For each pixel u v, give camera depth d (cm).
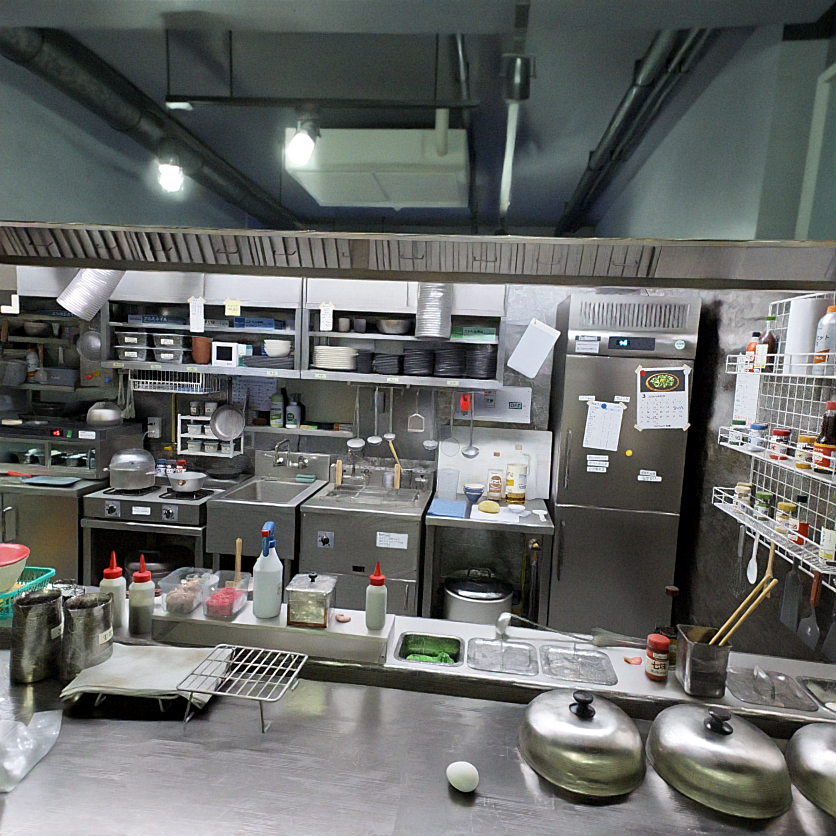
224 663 134.2
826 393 189.5
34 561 312.0
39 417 339.1
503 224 47.7
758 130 44.9
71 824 95.0
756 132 44.9
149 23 49.6
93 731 116.8
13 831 93.6
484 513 292.0
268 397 353.0
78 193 51.8
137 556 315.3
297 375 311.7
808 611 192.8
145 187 51.0
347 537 292.1
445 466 338.1
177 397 360.1
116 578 156.0
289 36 48.4
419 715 125.7
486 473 331.8
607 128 46.1
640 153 46.0
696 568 289.8
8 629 153.7
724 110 45.1
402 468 347.6
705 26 44.7
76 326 363.4
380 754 113.2
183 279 314.9
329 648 151.0
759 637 224.0
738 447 221.7
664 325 299.0
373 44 47.6
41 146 51.8
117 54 50.2
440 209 48.2
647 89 45.5
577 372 300.9
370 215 49.0
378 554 291.0
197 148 50.2
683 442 298.1
